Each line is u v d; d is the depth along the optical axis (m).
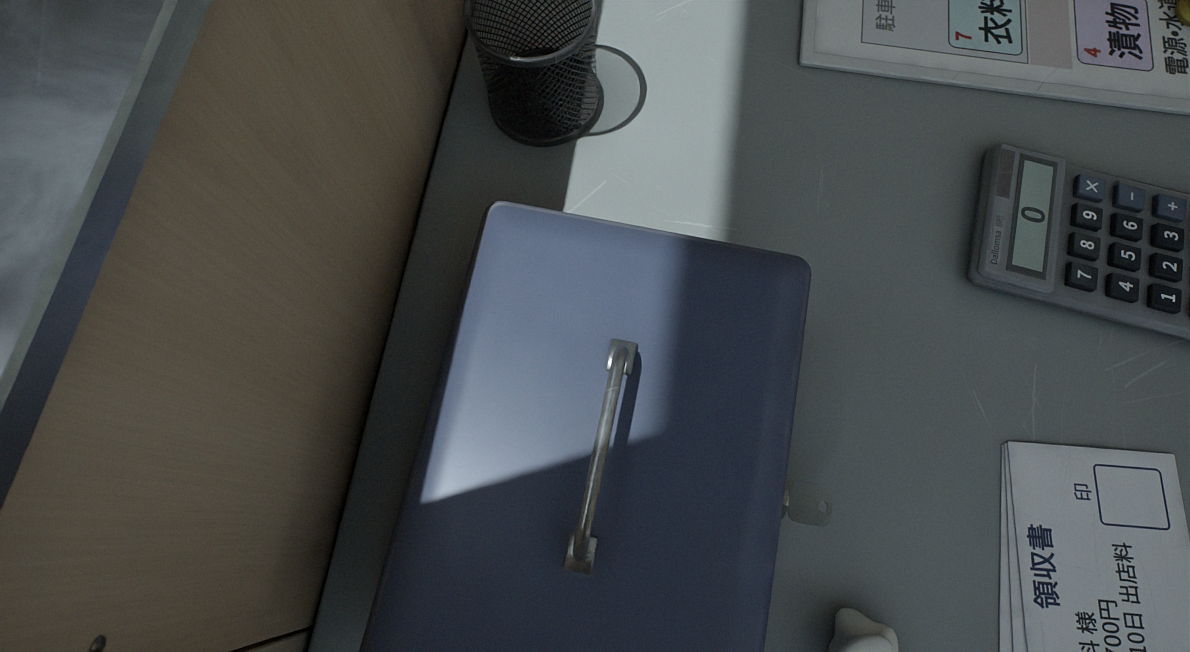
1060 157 0.501
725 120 0.509
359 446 0.444
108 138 0.196
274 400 0.329
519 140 0.497
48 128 0.197
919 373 0.450
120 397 0.229
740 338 0.365
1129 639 0.399
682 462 0.345
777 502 0.343
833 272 0.472
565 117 0.505
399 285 0.476
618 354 0.335
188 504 0.274
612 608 0.324
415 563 0.330
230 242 0.277
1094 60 0.520
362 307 0.418
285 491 0.353
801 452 0.434
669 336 0.365
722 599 0.325
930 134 0.506
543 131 0.501
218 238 0.269
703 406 0.354
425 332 0.457
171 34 0.213
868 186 0.493
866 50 0.521
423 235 0.479
